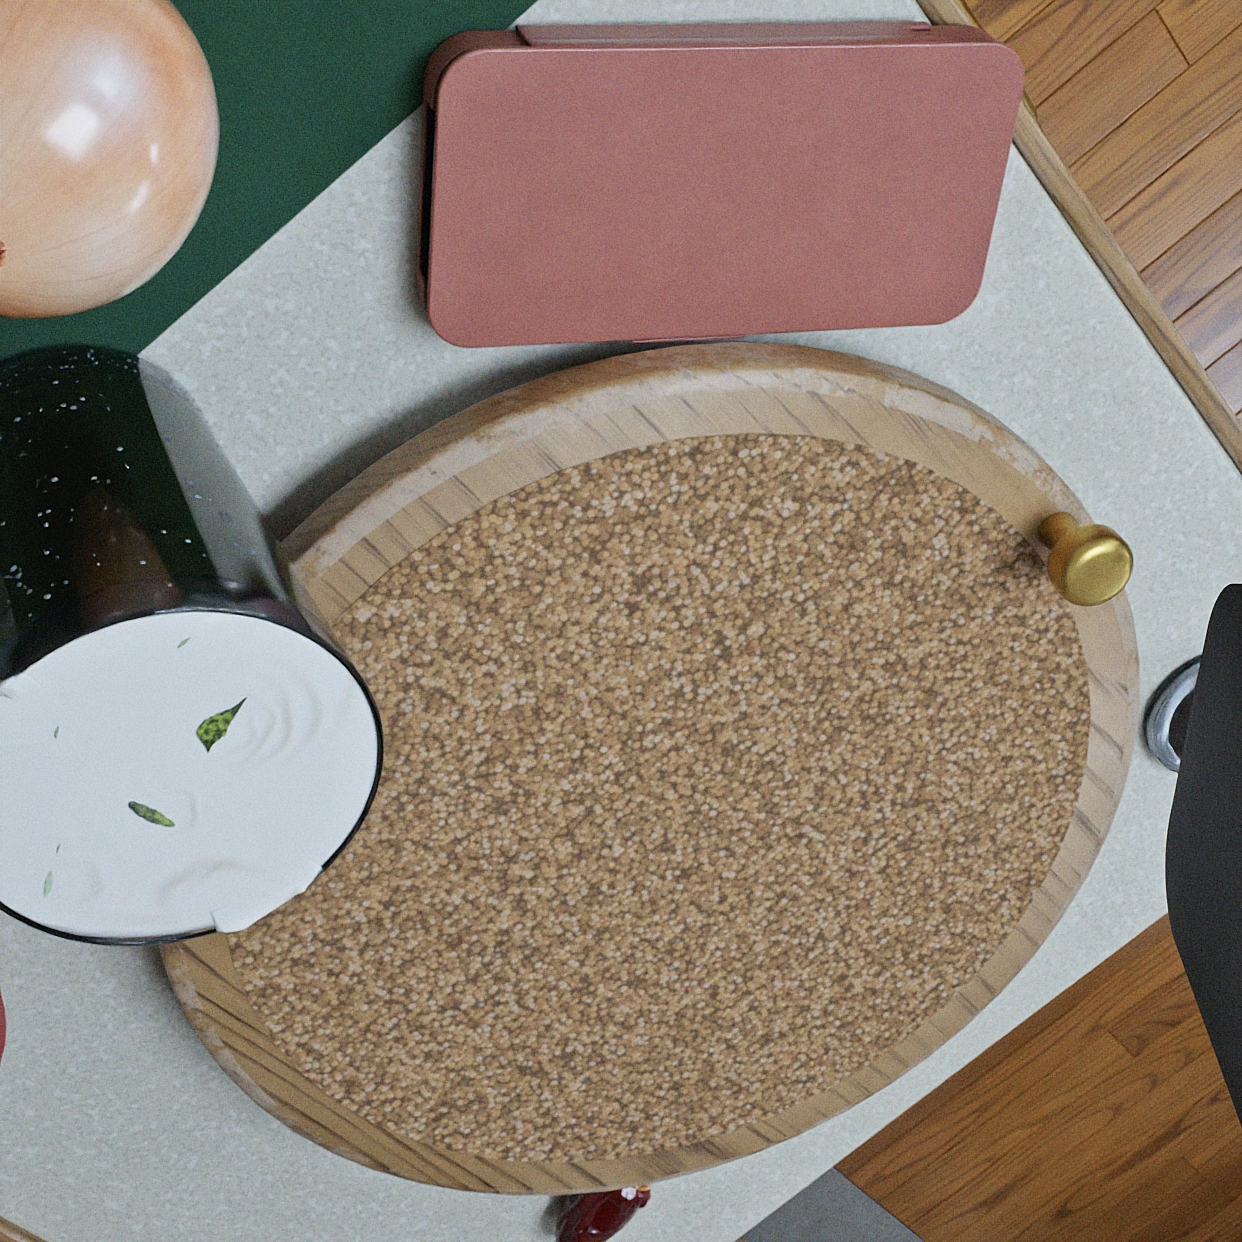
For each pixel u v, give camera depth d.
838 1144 0.778
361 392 0.565
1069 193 0.593
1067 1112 2.182
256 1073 0.633
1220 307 1.705
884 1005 0.694
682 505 0.569
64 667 0.428
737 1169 0.770
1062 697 0.644
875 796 0.644
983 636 0.623
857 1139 0.779
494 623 0.572
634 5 0.530
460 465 0.545
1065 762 0.659
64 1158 0.677
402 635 0.566
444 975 0.634
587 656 0.587
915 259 0.570
